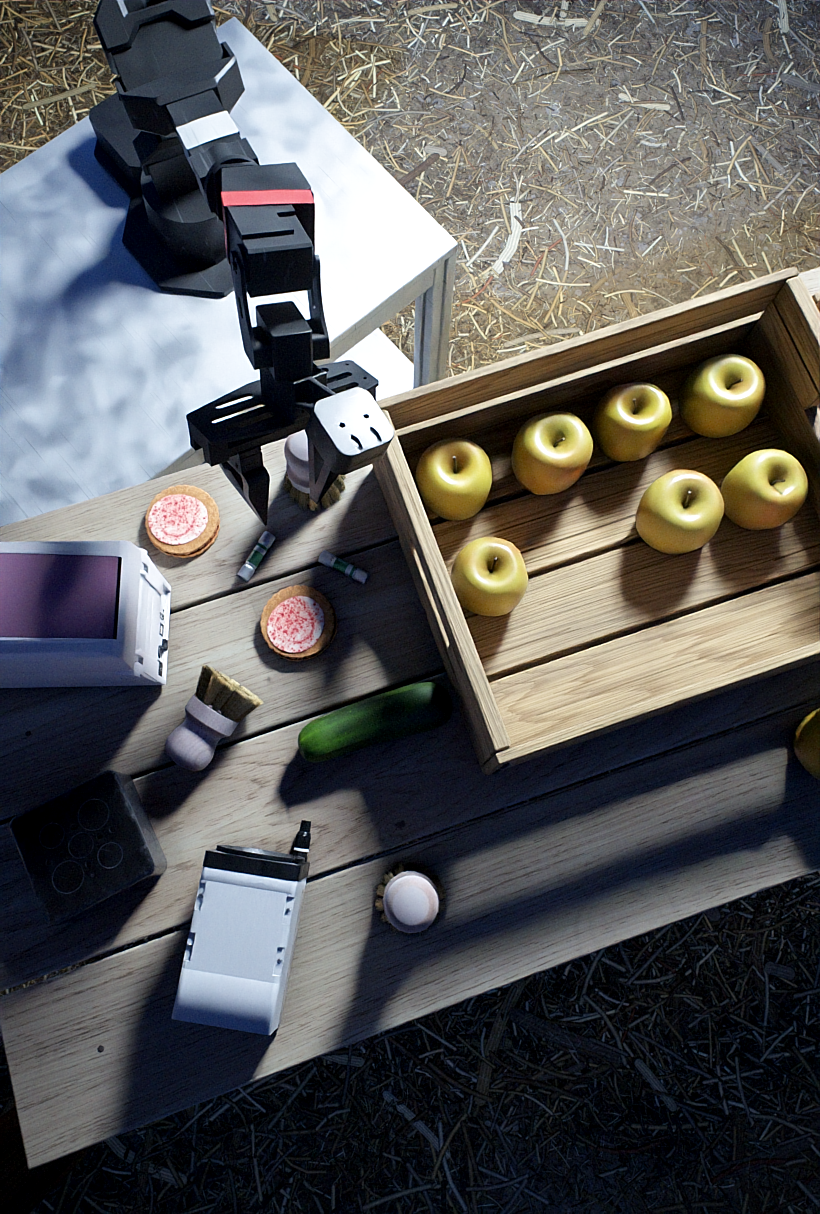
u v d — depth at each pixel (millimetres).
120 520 880
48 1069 759
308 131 1191
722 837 806
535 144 1824
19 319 1121
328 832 806
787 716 833
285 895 715
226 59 723
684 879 797
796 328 806
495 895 793
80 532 877
